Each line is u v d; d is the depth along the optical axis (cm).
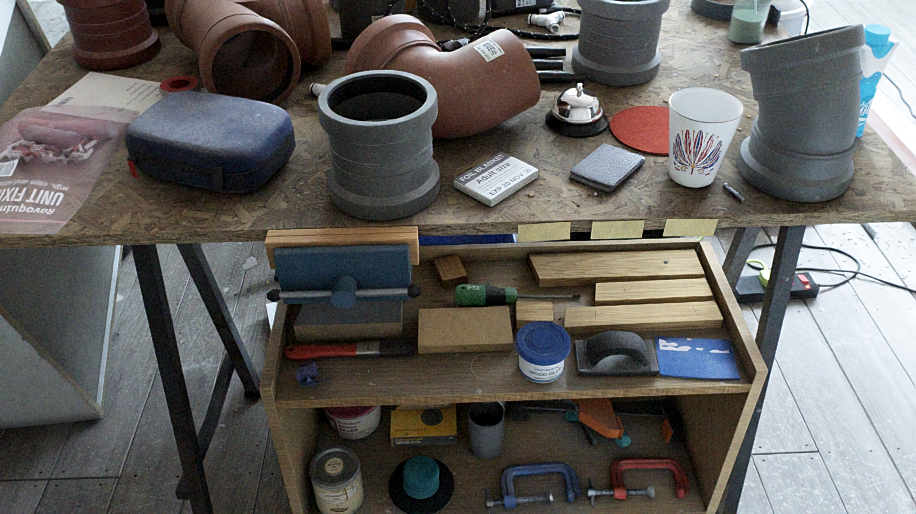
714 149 87.4
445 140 101.2
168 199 91.4
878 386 166.7
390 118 92.9
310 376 114.7
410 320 127.1
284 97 106.8
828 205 89.4
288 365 119.6
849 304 186.8
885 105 263.4
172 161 90.5
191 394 166.9
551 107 107.8
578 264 134.7
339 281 85.9
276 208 89.8
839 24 316.6
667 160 97.0
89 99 110.4
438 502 138.5
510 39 96.3
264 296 191.0
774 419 160.2
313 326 121.1
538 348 113.6
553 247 137.4
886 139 226.1
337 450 137.5
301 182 93.9
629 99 109.5
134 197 91.8
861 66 92.6
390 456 148.0
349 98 89.5
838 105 84.0
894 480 148.4
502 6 131.1
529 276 135.3
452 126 96.5
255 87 110.3
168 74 116.9
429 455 148.1
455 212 88.9
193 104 96.2
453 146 100.0
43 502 146.3
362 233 86.1
